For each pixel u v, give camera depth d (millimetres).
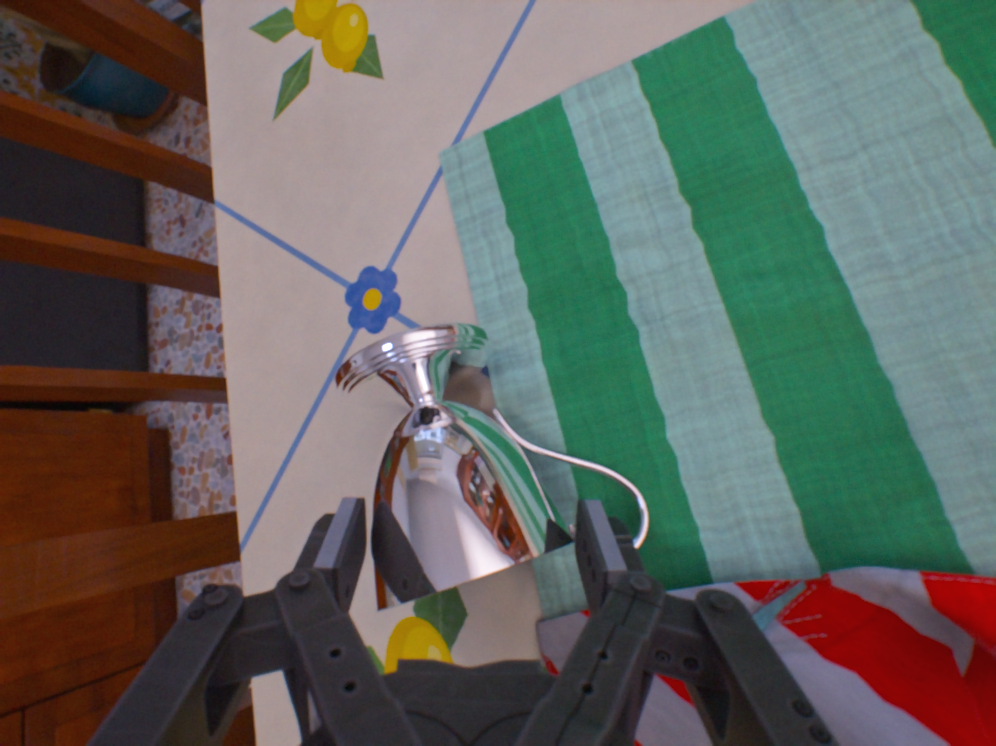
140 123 1702
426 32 290
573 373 220
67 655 1003
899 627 156
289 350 286
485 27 274
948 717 142
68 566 262
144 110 1642
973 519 162
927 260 178
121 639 1093
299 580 136
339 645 113
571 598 205
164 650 116
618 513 204
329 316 279
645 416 206
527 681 112
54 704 966
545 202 240
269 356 291
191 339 1422
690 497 194
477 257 249
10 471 1013
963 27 187
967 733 140
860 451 177
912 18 194
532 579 213
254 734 295
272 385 286
